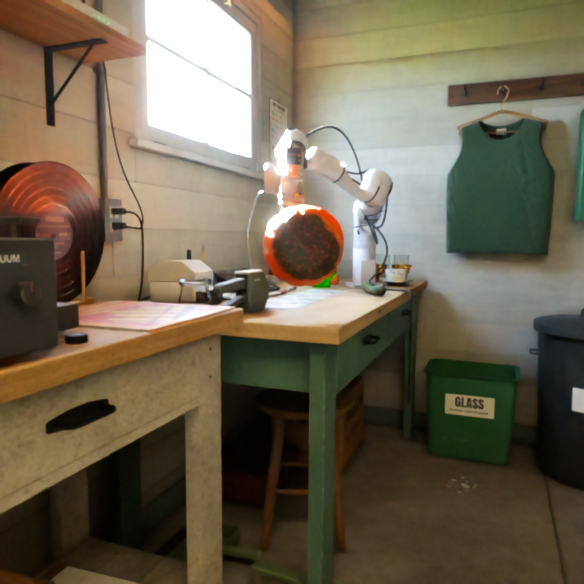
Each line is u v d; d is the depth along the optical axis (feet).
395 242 8.598
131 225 5.197
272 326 3.937
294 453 7.036
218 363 3.748
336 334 3.761
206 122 6.500
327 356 3.966
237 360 4.277
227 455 6.903
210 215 6.598
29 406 2.227
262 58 7.790
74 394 2.463
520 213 7.633
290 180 4.664
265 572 4.677
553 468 6.919
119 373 2.753
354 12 8.488
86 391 2.535
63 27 3.735
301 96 8.938
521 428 8.138
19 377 2.025
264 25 7.804
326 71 8.743
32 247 2.086
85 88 4.550
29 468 2.241
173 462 6.071
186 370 3.350
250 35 7.487
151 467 5.680
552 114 7.612
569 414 6.646
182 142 6.003
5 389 1.969
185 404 3.369
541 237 7.573
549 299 7.855
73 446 2.472
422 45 8.162
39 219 2.533
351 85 8.616
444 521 5.895
